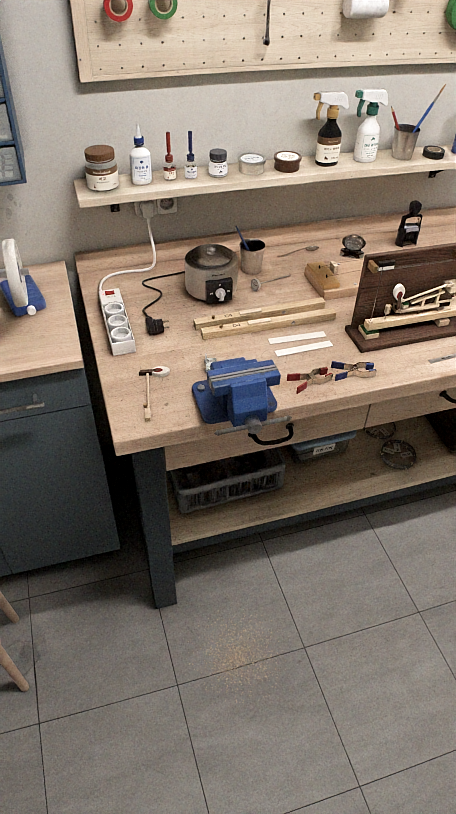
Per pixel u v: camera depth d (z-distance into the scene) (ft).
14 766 4.970
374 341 4.757
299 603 6.162
